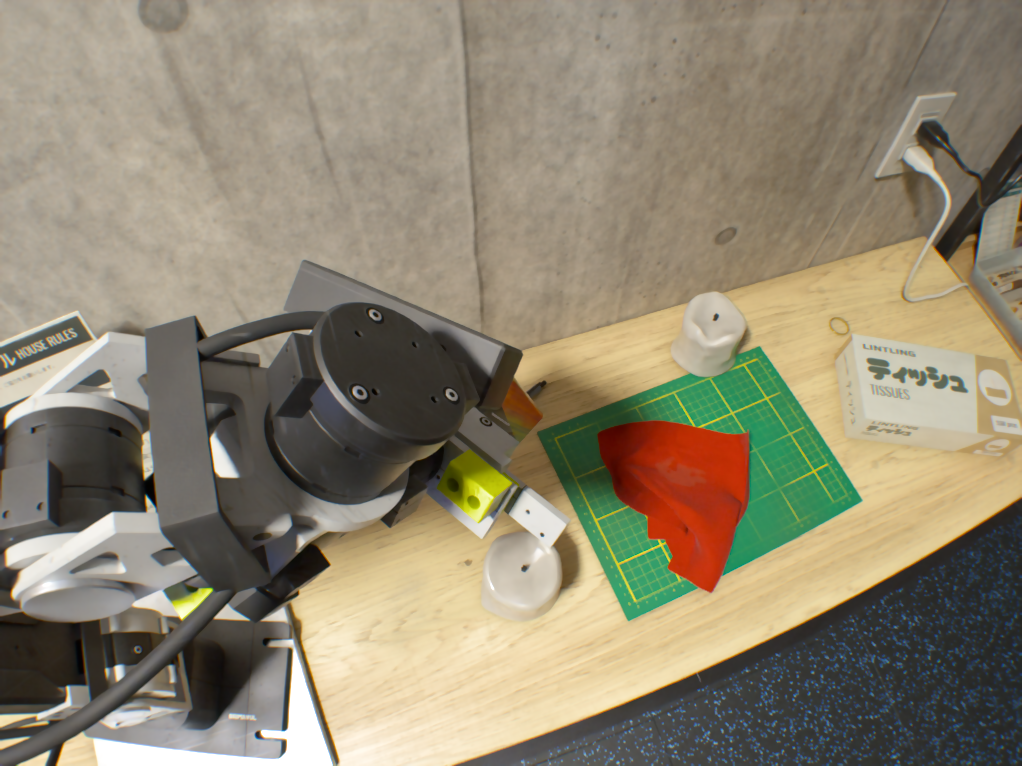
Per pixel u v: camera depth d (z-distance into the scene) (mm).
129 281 443
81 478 190
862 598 1217
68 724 170
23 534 170
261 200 429
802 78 490
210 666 499
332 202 454
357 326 211
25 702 299
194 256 448
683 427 651
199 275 466
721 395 683
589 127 473
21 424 193
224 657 528
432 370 224
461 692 534
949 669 1121
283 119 380
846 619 1197
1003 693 1080
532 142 468
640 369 706
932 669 1125
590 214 563
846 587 571
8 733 316
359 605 576
